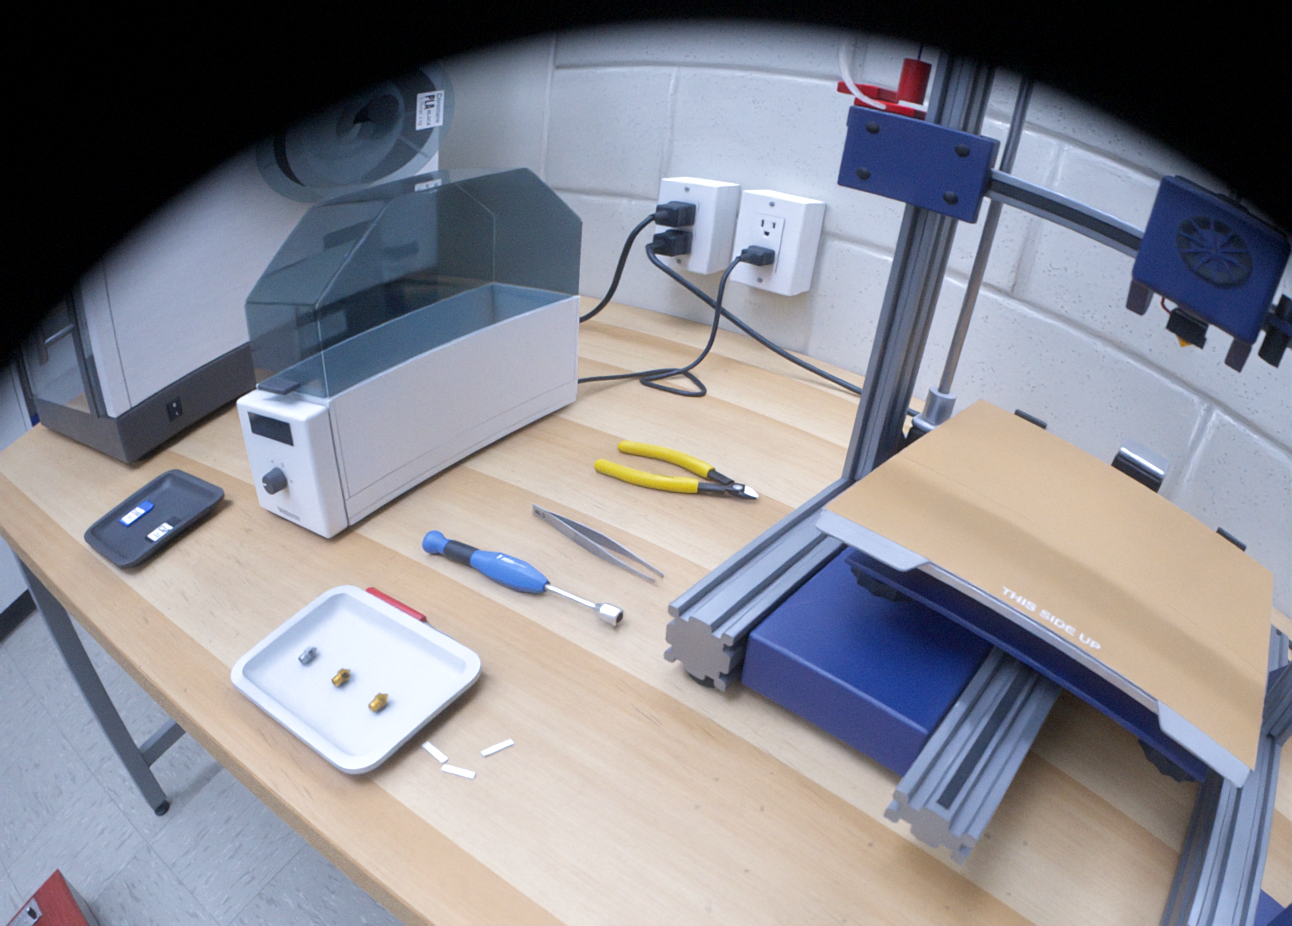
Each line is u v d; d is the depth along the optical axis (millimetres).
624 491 541
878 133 252
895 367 402
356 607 449
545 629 460
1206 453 546
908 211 308
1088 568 362
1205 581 382
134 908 1249
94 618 449
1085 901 405
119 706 1476
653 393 633
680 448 581
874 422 444
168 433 560
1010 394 630
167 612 453
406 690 425
